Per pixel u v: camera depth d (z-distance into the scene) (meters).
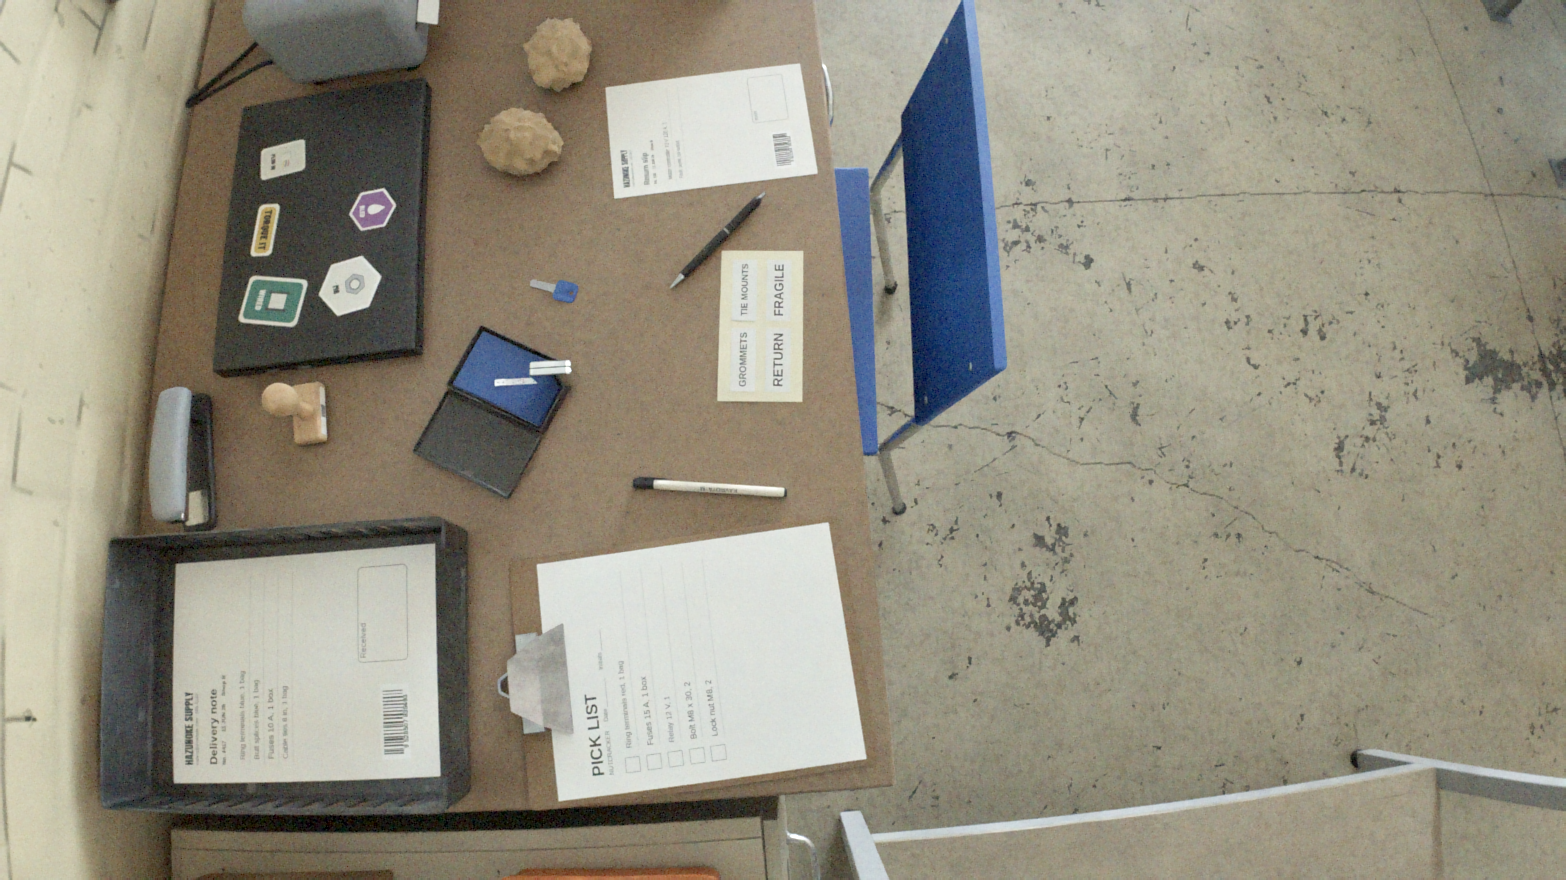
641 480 0.759
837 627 0.731
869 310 1.099
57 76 0.682
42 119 0.666
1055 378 1.551
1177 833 1.154
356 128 0.836
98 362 0.746
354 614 0.740
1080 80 1.697
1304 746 1.390
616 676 0.725
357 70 0.843
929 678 1.433
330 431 0.784
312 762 0.710
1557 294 1.577
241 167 0.830
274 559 0.752
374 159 0.826
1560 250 1.600
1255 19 1.733
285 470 0.776
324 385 0.795
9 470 0.628
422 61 0.878
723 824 0.755
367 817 0.827
